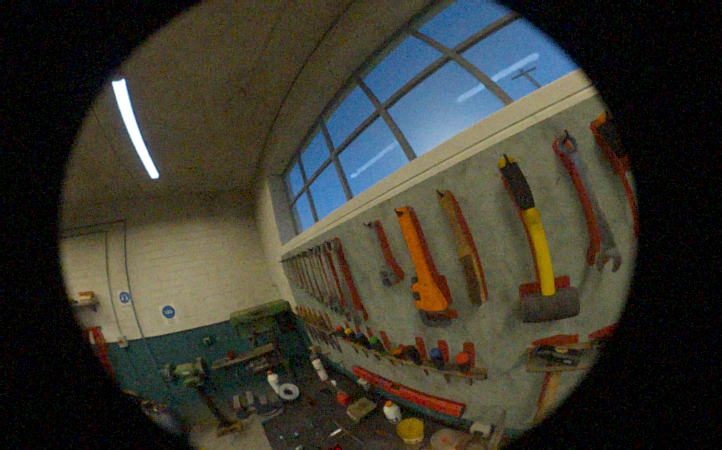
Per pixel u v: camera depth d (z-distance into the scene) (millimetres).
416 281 364
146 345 744
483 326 272
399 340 471
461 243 285
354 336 606
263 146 1473
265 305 1386
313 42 591
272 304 1389
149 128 626
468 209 295
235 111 937
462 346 307
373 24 374
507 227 238
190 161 1195
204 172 1449
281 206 1468
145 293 997
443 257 350
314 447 307
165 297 1144
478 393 240
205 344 1155
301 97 817
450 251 336
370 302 559
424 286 340
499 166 202
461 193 301
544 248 157
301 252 882
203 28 252
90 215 663
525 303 170
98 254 688
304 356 1674
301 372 1678
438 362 307
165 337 955
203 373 868
